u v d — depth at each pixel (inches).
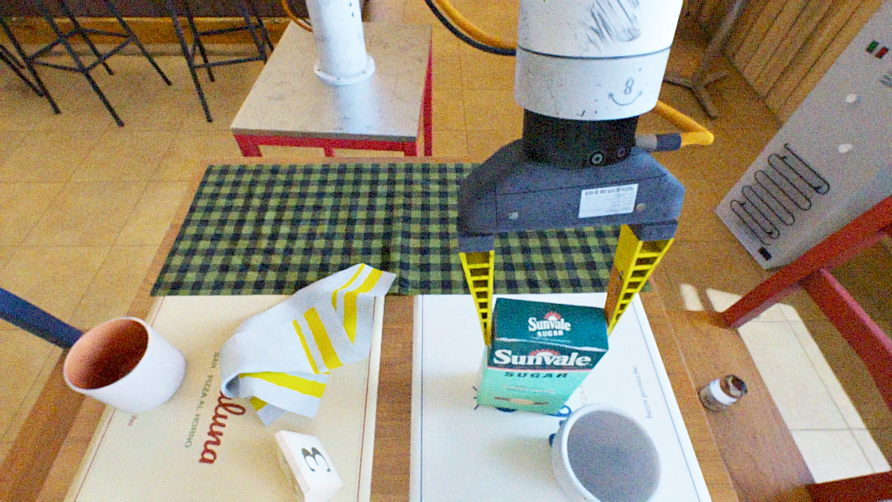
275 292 21.50
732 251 60.03
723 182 68.63
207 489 16.20
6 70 86.67
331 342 19.28
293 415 17.89
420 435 17.46
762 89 82.68
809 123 48.65
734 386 26.71
